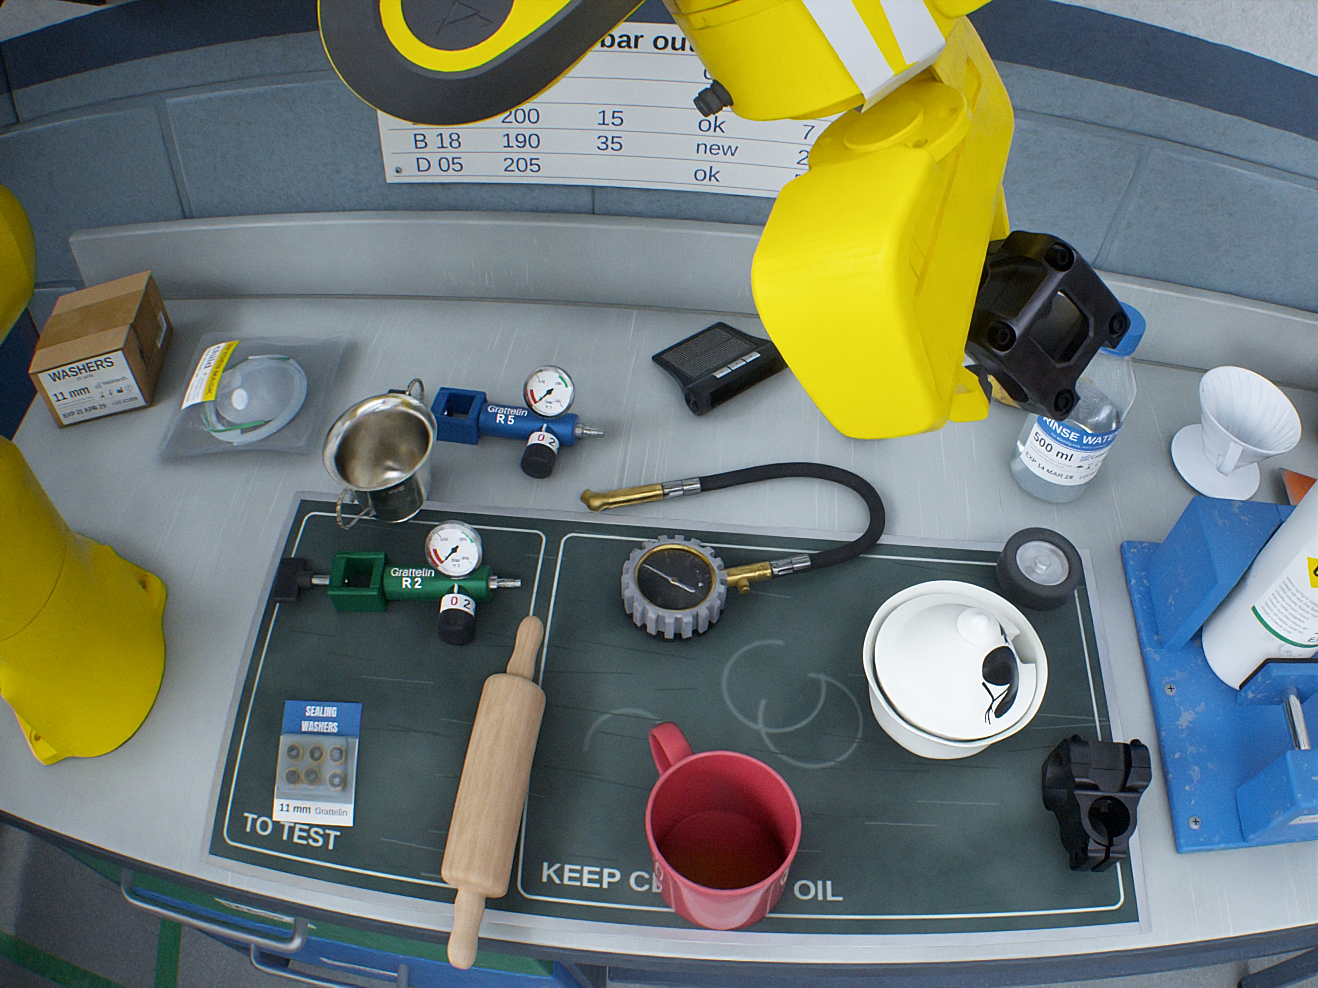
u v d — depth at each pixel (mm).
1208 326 866
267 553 588
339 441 585
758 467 716
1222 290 868
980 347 361
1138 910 573
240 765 492
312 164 662
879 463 756
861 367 289
